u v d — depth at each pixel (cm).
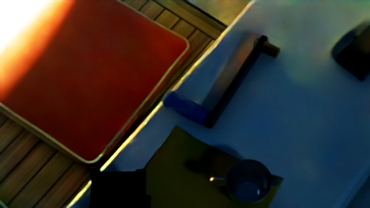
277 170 150.4
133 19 191.0
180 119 156.0
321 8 167.3
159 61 185.3
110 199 133.3
